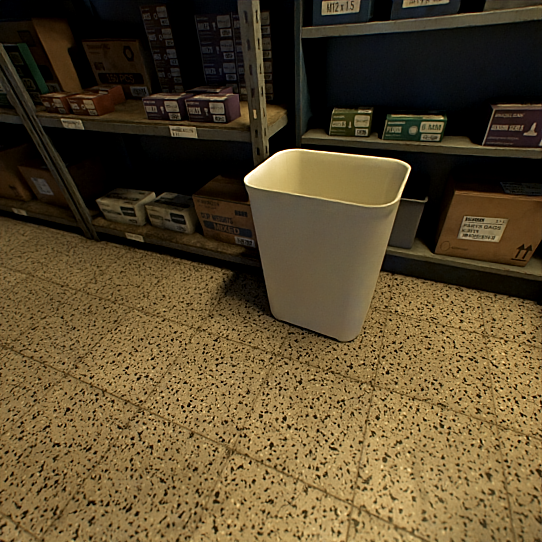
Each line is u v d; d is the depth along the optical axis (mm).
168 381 921
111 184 1762
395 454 734
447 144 886
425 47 956
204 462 746
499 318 1026
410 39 959
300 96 947
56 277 1347
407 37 958
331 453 744
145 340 1047
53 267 1405
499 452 726
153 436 801
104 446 790
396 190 853
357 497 674
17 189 1687
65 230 1660
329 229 729
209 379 918
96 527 665
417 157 1149
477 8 848
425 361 919
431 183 1185
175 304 1172
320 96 1127
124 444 790
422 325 1023
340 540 623
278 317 1057
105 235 1595
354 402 837
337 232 724
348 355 952
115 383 927
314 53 979
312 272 845
